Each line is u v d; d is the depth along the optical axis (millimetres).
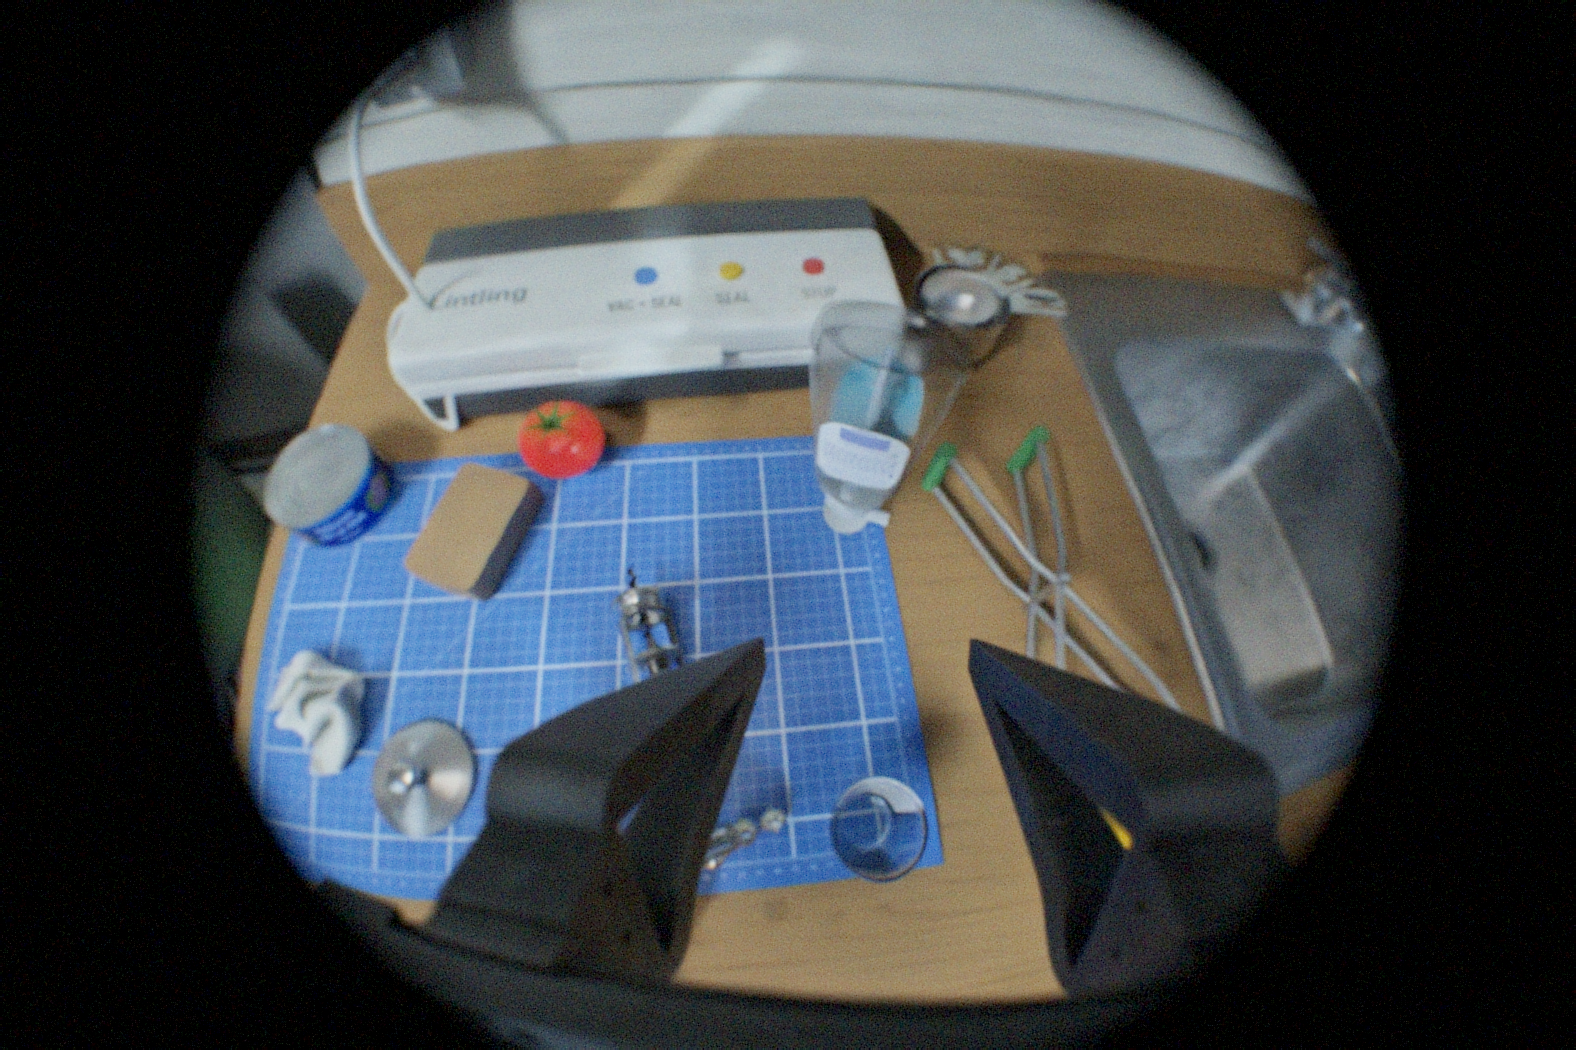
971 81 400
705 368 366
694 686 103
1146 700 85
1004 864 291
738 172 438
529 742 75
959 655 347
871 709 326
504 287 364
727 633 343
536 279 369
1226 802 58
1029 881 287
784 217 414
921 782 308
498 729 308
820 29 361
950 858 292
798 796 302
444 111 375
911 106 424
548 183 423
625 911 72
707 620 346
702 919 273
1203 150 456
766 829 281
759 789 303
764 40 364
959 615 359
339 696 287
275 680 308
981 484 407
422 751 291
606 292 364
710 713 105
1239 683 342
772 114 421
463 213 434
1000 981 263
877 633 348
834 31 363
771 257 389
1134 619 363
